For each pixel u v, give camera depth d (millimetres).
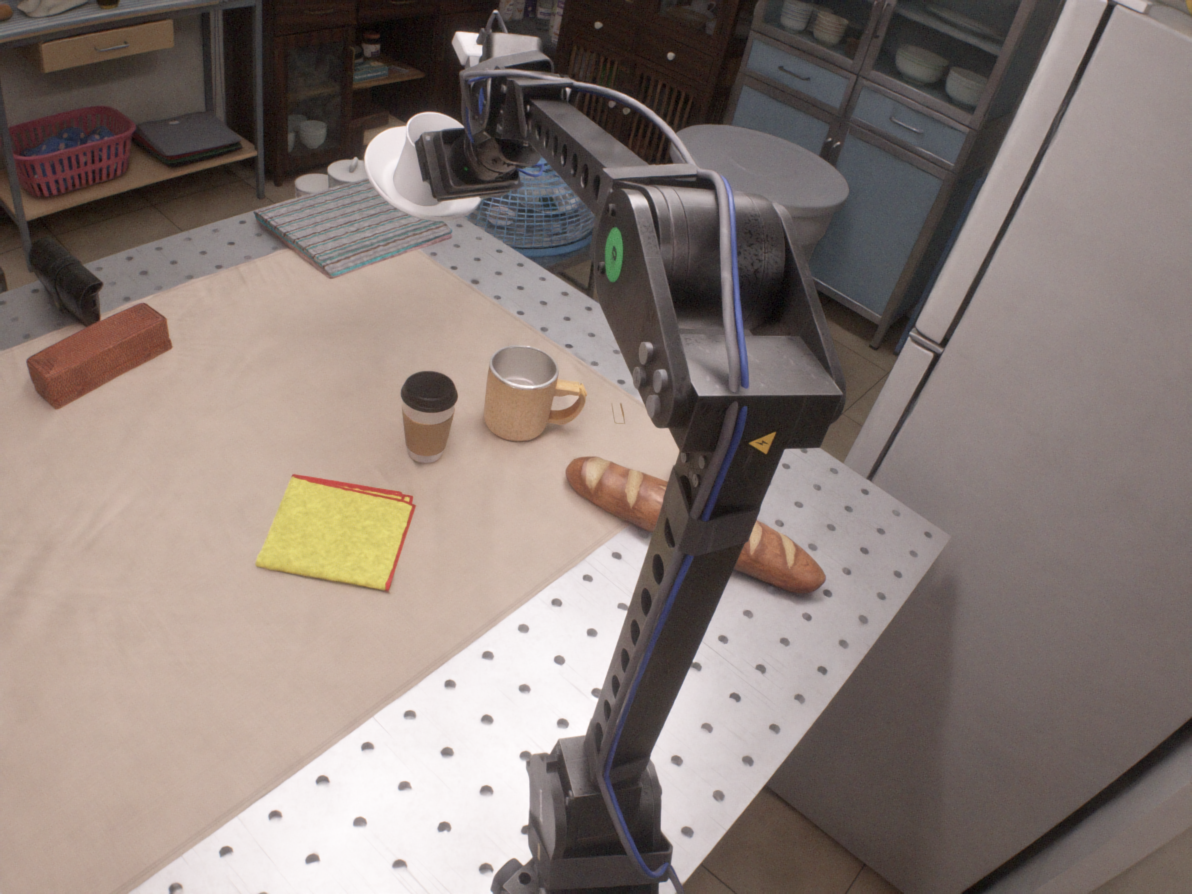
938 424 1114
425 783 720
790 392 343
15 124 2573
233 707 731
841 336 3211
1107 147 829
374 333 1184
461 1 3330
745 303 390
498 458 1046
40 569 785
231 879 618
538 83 644
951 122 2600
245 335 1125
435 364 1159
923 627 1272
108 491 879
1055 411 996
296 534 886
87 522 842
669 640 441
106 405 974
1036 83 853
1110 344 917
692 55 3105
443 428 974
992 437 1069
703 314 391
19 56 2448
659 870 552
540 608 890
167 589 806
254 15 2661
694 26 3153
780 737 826
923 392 1110
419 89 3526
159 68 2896
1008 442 1056
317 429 1019
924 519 1121
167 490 899
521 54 759
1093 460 987
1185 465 909
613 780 522
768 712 846
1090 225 877
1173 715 1038
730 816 752
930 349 1087
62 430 928
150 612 782
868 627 958
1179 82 751
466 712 781
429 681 798
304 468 968
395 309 1237
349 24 2989
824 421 358
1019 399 1022
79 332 987
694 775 778
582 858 562
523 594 898
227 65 3072
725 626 920
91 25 2236
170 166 2811
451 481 1001
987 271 983
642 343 356
